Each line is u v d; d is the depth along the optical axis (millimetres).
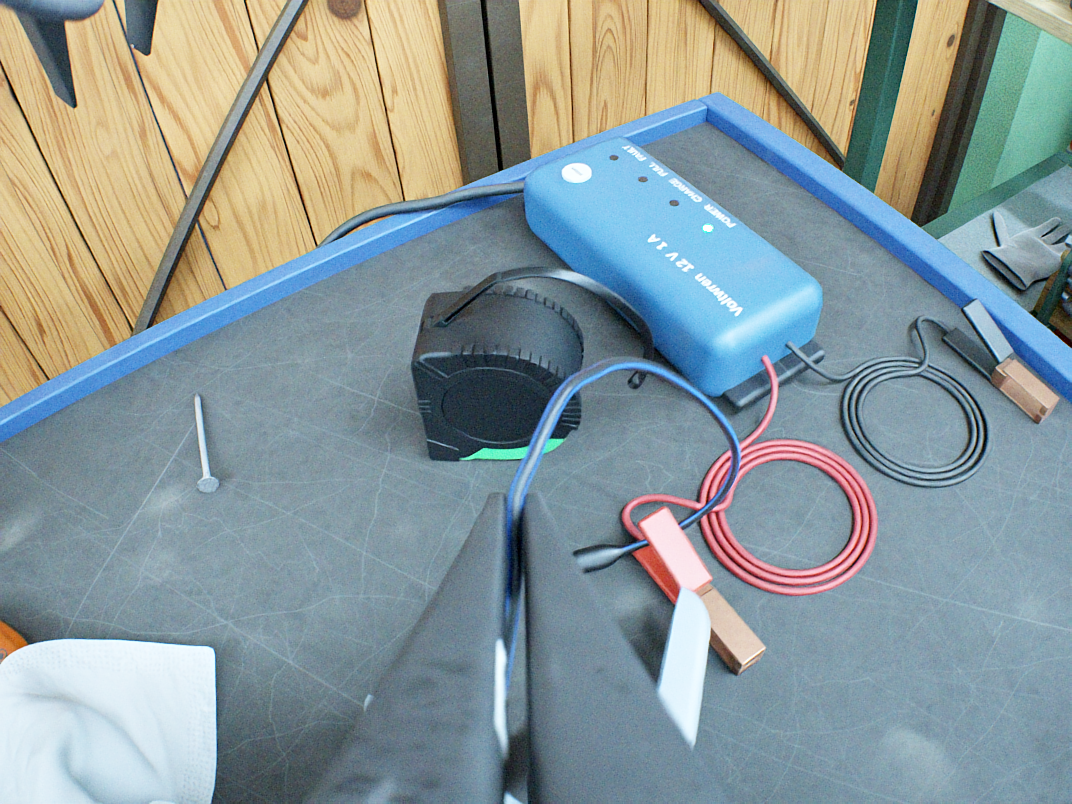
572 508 346
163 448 381
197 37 655
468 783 85
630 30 919
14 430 393
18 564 340
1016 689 274
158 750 282
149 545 345
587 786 84
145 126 684
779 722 279
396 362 406
